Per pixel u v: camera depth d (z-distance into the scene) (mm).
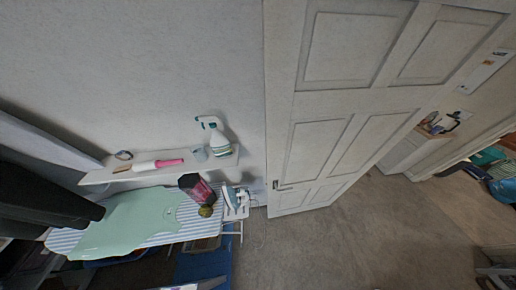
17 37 335
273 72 352
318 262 1295
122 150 646
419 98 539
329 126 567
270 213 1420
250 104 612
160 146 711
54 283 982
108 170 620
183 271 1221
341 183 1163
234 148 748
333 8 287
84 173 665
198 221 801
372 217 1613
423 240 1437
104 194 967
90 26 348
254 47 451
